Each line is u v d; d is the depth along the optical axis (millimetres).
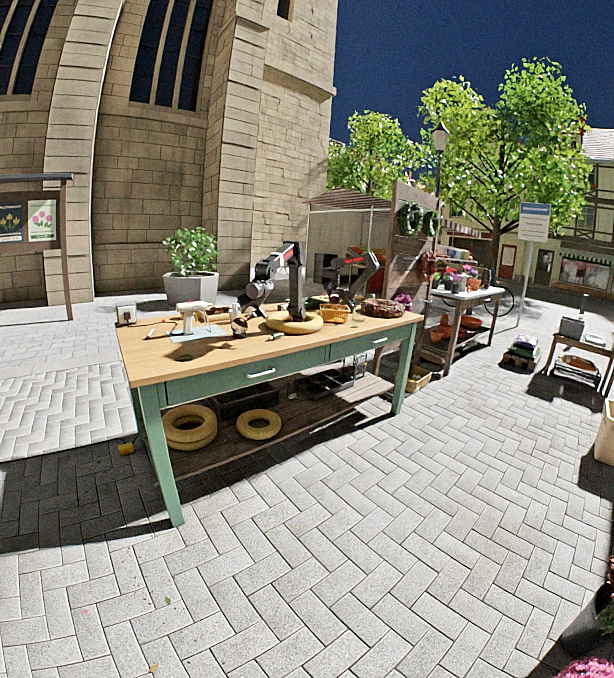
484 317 5746
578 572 711
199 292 4837
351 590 852
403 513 1232
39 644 354
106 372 2357
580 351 3746
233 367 1091
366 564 965
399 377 2056
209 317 1472
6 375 1936
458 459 1612
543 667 379
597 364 3184
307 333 1400
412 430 1928
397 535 1106
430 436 1857
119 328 1266
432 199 2457
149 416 903
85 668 360
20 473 1056
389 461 1617
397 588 847
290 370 1289
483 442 1766
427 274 2597
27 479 1041
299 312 1409
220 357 1057
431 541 1058
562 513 1067
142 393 873
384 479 1469
